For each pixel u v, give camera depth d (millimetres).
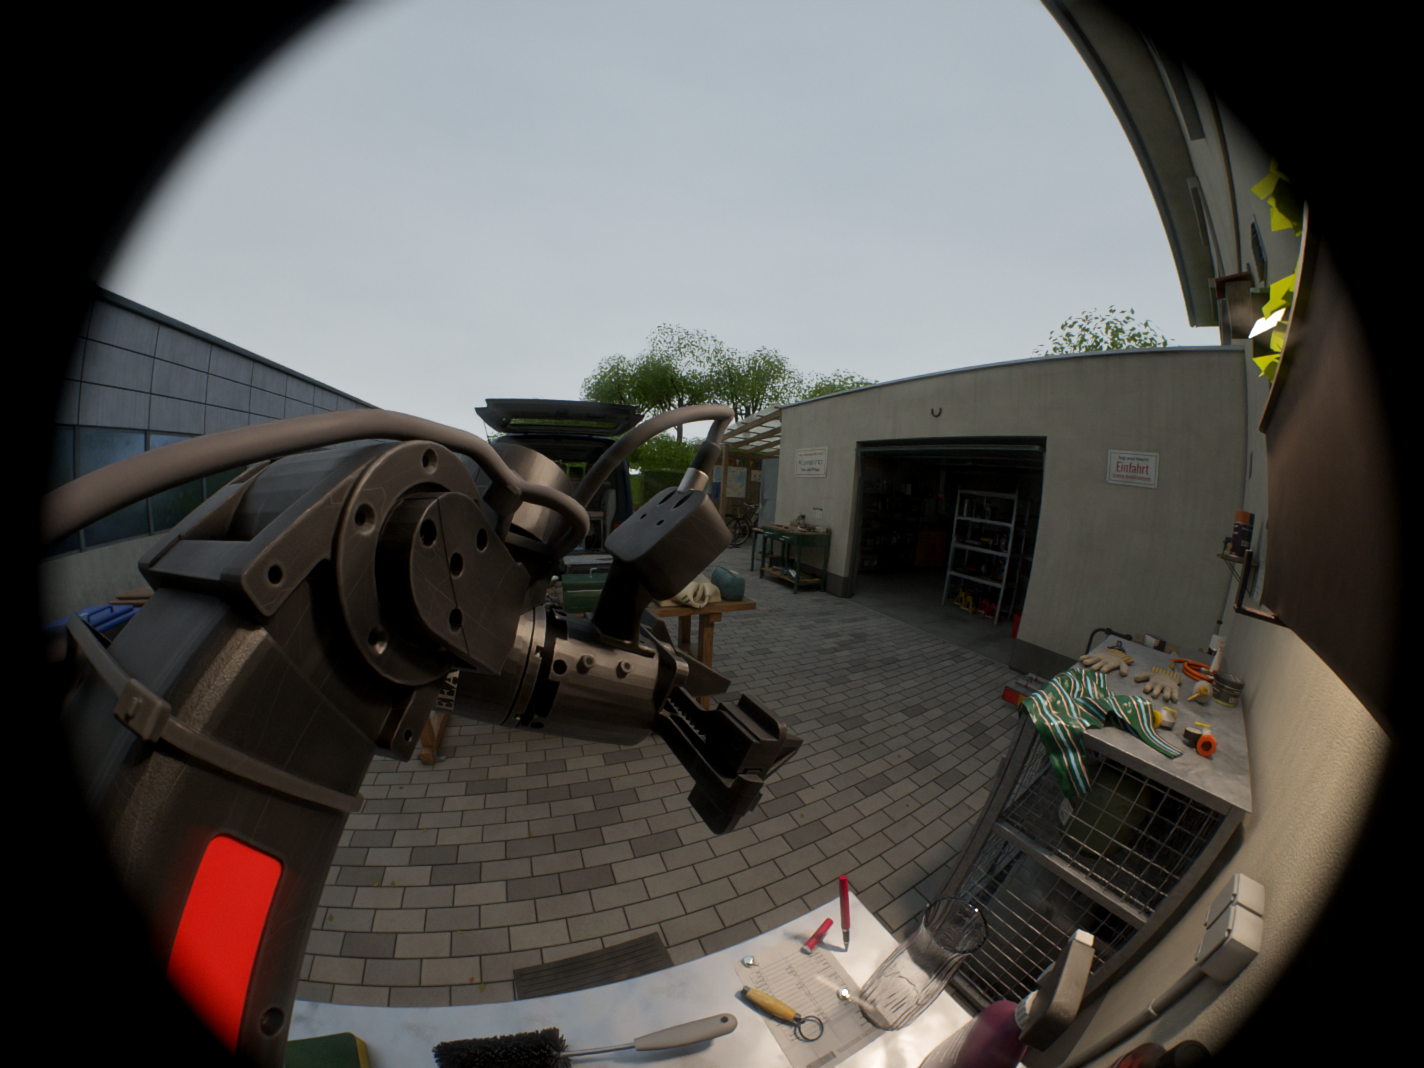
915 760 1895
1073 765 552
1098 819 502
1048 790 784
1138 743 481
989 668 3056
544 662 149
